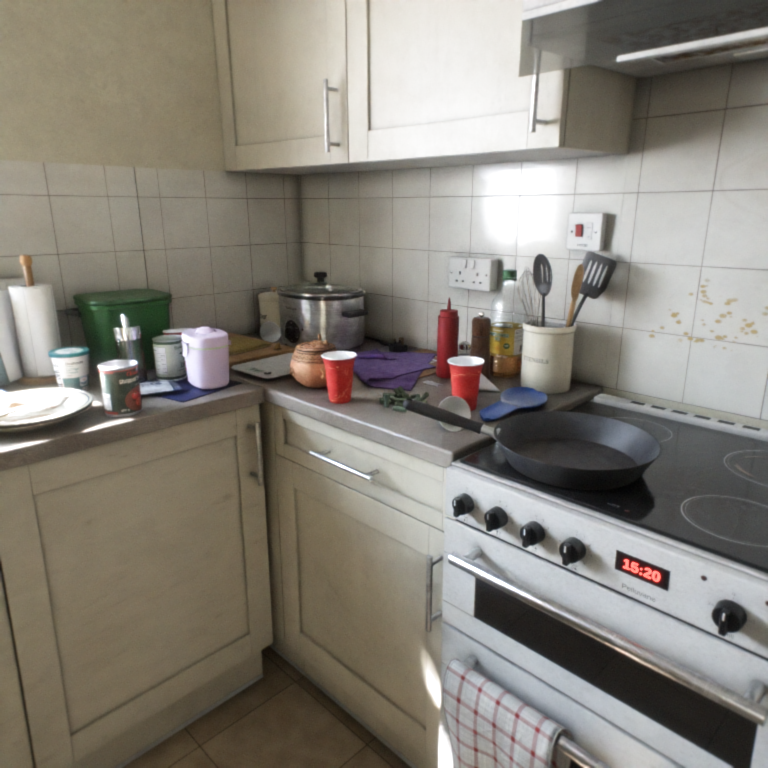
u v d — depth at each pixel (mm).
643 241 1393
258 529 1638
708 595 827
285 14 1662
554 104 1173
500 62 1244
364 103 1512
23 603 1252
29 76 1586
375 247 1994
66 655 1344
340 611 1544
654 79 1316
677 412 1338
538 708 1072
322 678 1777
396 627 1396
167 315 1710
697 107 1270
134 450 1351
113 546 1369
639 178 1374
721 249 1287
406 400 1182
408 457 1247
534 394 1434
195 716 1692
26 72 1580
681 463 1108
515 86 1231
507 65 1234
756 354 1279
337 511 1471
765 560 812
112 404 1321
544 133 1198
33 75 1591
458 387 1339
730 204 1260
